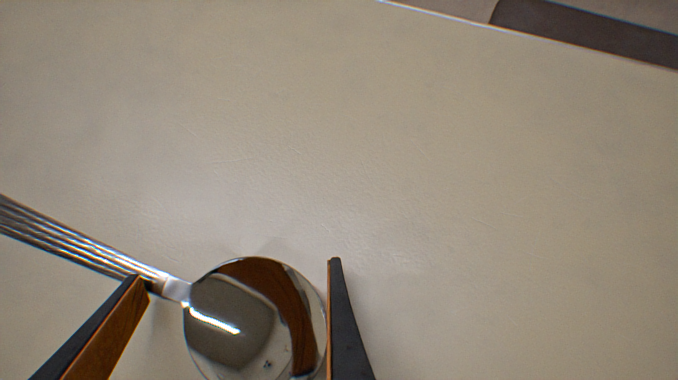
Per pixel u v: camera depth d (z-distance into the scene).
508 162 0.165
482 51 0.180
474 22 0.187
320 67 0.185
